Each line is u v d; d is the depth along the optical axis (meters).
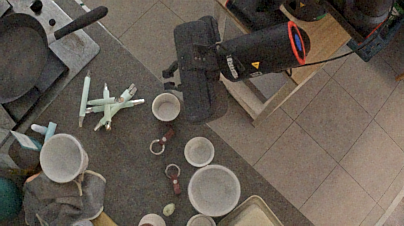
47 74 0.923
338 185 1.785
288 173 1.795
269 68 0.654
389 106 1.845
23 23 0.889
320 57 1.010
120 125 0.909
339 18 0.856
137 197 0.883
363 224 1.754
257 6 0.717
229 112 1.838
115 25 1.906
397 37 1.906
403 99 1.852
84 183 0.885
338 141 1.818
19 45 0.889
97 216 0.858
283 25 0.630
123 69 0.930
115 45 0.939
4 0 0.959
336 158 1.805
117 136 0.905
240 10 0.742
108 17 1.913
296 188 1.784
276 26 0.639
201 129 0.908
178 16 1.913
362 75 1.870
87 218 0.842
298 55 0.627
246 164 0.896
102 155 0.898
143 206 0.880
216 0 1.042
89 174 0.889
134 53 1.882
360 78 1.867
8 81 0.875
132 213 0.878
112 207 0.879
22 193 0.849
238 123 1.830
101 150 0.900
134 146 0.901
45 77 0.922
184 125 0.909
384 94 1.855
